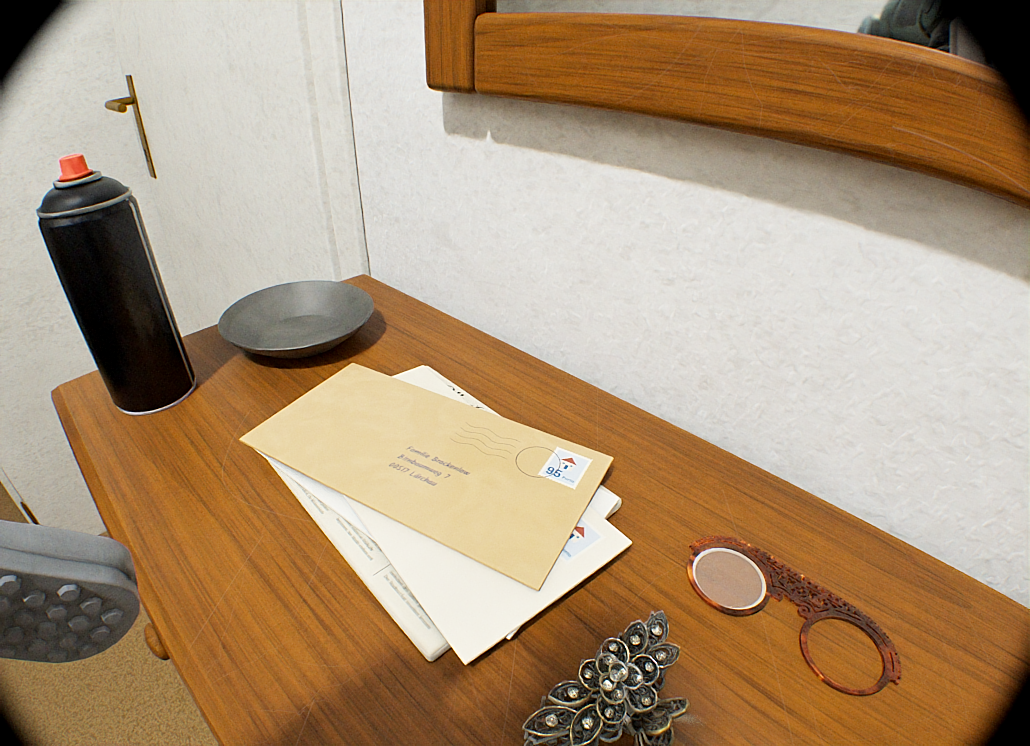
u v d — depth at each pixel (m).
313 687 0.221
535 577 0.254
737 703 0.218
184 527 0.290
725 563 0.281
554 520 0.284
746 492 0.325
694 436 0.370
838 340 0.292
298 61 0.497
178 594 0.254
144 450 0.342
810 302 0.294
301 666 0.228
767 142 0.273
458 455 0.325
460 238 0.483
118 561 0.072
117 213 0.302
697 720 0.213
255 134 0.625
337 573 0.271
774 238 0.293
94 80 0.931
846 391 0.300
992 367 0.238
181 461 0.335
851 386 0.297
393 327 0.491
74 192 0.285
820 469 0.332
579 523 0.285
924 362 0.262
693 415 0.386
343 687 0.222
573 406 0.396
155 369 0.360
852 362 0.291
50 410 1.137
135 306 0.332
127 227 0.312
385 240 0.569
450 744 0.204
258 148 0.634
